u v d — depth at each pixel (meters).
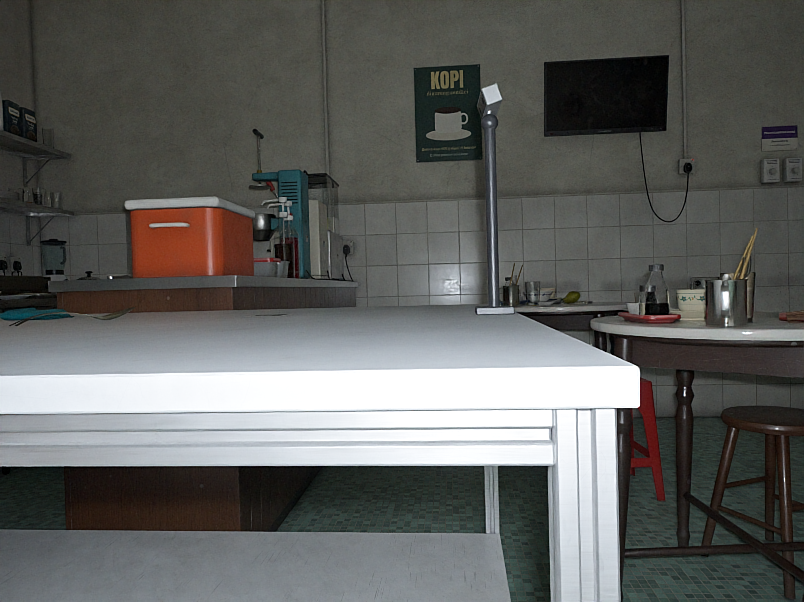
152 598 1.233
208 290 1.692
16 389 0.359
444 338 0.537
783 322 1.358
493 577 1.282
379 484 2.616
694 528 2.060
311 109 3.881
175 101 3.949
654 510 2.232
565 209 3.765
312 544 1.474
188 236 1.734
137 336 0.676
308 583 1.278
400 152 3.843
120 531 1.589
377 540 1.487
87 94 3.994
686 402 1.844
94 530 1.601
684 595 1.624
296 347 0.491
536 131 3.774
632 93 3.607
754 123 3.672
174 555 1.434
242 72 3.910
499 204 3.796
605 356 0.374
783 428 1.635
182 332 0.725
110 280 1.701
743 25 3.663
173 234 1.737
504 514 2.234
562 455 0.341
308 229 2.912
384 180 3.855
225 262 1.775
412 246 3.845
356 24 3.845
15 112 3.615
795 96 3.650
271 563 1.377
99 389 0.354
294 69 3.883
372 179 3.861
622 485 1.509
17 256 3.817
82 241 4.015
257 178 2.854
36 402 0.358
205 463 0.360
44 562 1.415
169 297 1.701
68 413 0.367
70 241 4.022
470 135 3.801
